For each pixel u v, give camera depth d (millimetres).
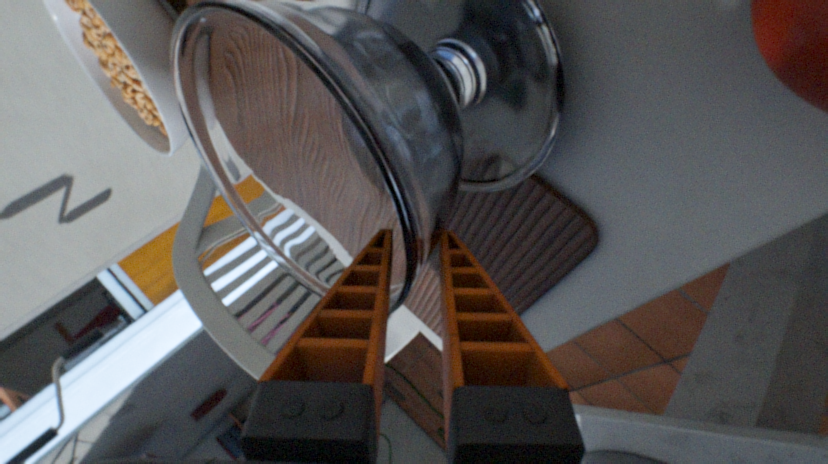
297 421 81
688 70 141
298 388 87
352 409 83
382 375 112
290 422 81
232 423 3346
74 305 5363
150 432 2222
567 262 226
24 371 4918
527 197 217
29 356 4999
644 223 187
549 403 85
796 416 456
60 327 5199
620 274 213
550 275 241
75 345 897
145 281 1999
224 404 3062
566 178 200
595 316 244
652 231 187
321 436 79
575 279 237
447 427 99
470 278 128
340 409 83
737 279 605
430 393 2918
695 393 499
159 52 308
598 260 217
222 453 3238
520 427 81
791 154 135
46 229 853
